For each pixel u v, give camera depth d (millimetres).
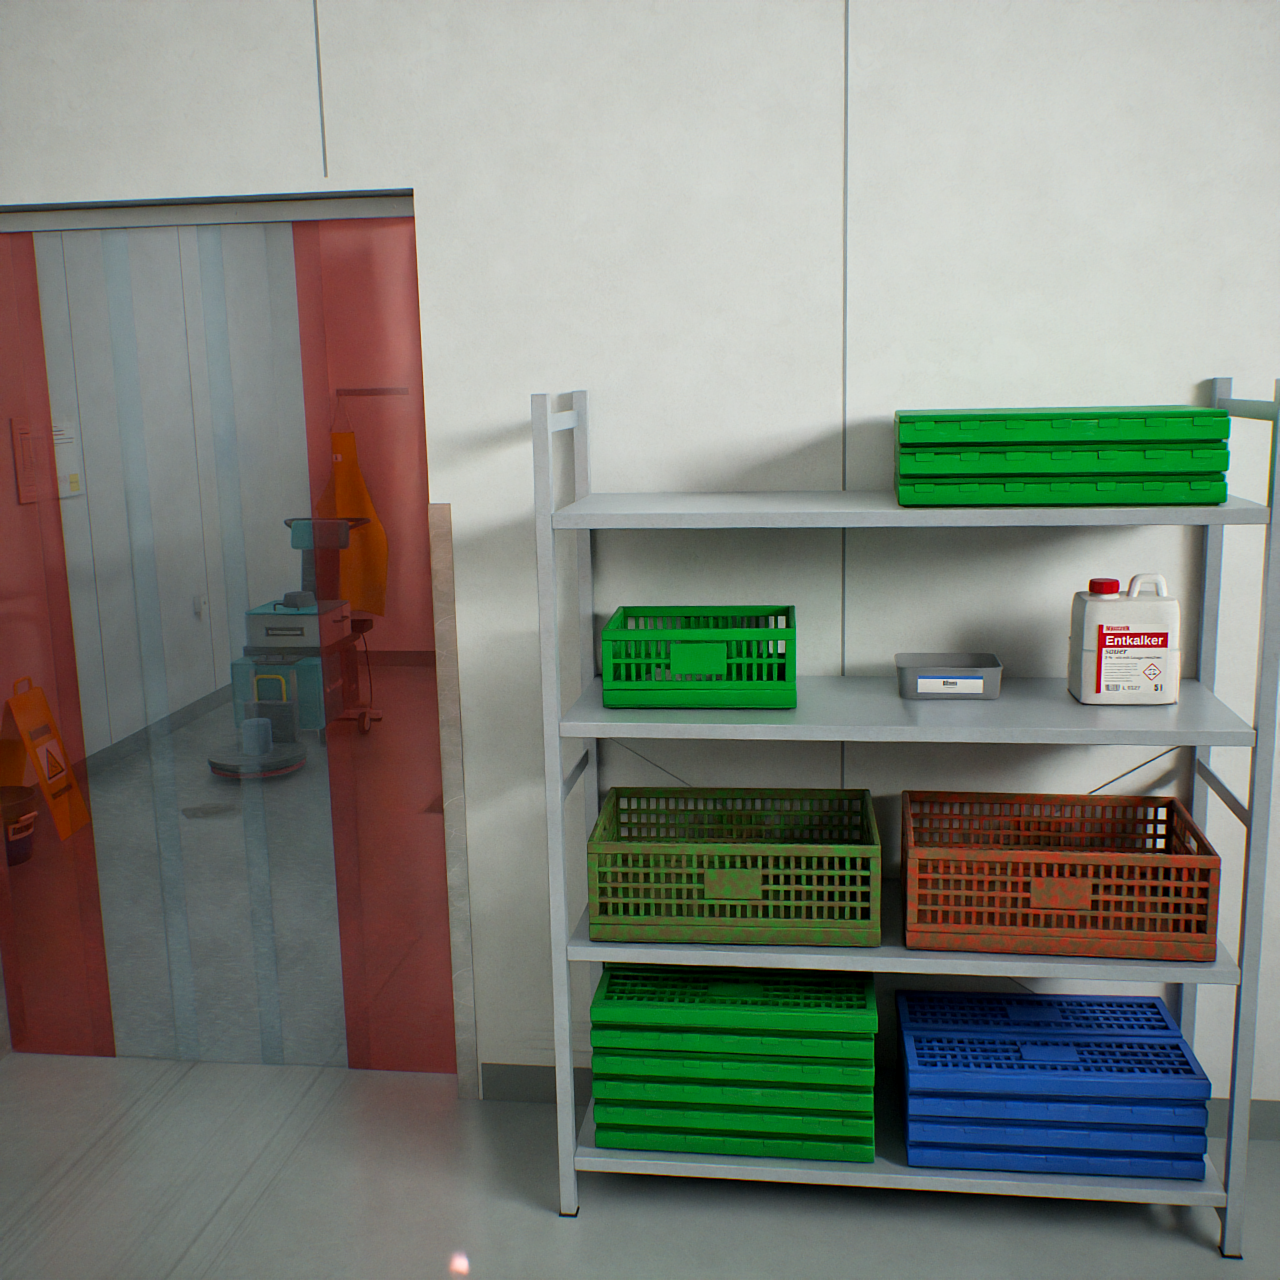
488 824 3347
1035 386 2981
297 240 8370
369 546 8579
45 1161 3256
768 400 3064
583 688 3212
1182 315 2913
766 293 3020
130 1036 3872
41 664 6055
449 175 3064
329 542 7162
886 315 2995
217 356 7761
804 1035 2896
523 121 3021
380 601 8654
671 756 3252
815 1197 3046
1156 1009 3113
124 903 4869
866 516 2627
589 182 3026
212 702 7710
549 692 2777
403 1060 3701
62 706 6221
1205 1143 2808
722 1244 2889
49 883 5082
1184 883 2706
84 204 3236
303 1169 3199
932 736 2690
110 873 5172
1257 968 2689
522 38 2988
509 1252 2879
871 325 3003
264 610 6791
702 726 2749
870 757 3187
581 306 3080
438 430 3178
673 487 3130
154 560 7055
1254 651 3025
